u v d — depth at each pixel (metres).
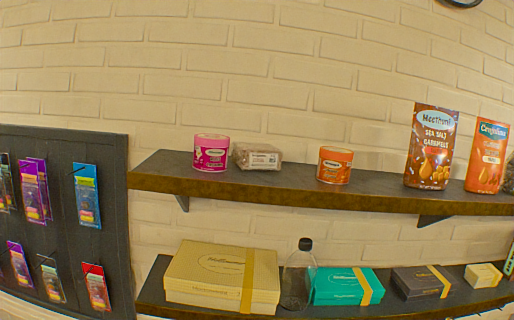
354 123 0.818
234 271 0.714
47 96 0.761
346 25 0.762
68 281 0.868
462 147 0.848
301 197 0.592
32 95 0.760
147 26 0.744
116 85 0.768
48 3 0.702
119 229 0.822
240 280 0.681
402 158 0.845
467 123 0.833
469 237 0.921
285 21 0.754
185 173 0.618
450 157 0.687
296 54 0.779
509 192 0.754
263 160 0.695
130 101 0.779
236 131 0.815
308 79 0.789
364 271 0.809
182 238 0.867
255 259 0.780
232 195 0.586
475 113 0.826
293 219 0.868
